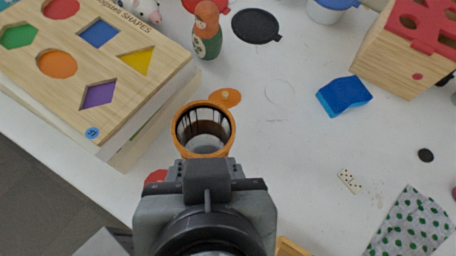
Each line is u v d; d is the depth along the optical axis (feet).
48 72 1.317
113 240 1.517
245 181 0.677
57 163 1.444
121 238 1.632
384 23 1.577
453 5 1.659
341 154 1.649
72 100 1.241
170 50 1.422
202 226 0.432
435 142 1.759
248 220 0.540
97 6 1.495
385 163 1.655
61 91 1.254
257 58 1.894
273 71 1.861
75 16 1.449
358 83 1.784
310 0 2.016
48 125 1.527
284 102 1.763
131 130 1.338
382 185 1.592
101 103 1.277
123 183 1.437
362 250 1.424
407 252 1.424
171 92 1.474
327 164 1.610
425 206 1.550
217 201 0.558
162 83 1.345
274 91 1.792
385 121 1.786
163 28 1.917
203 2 1.500
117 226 3.531
